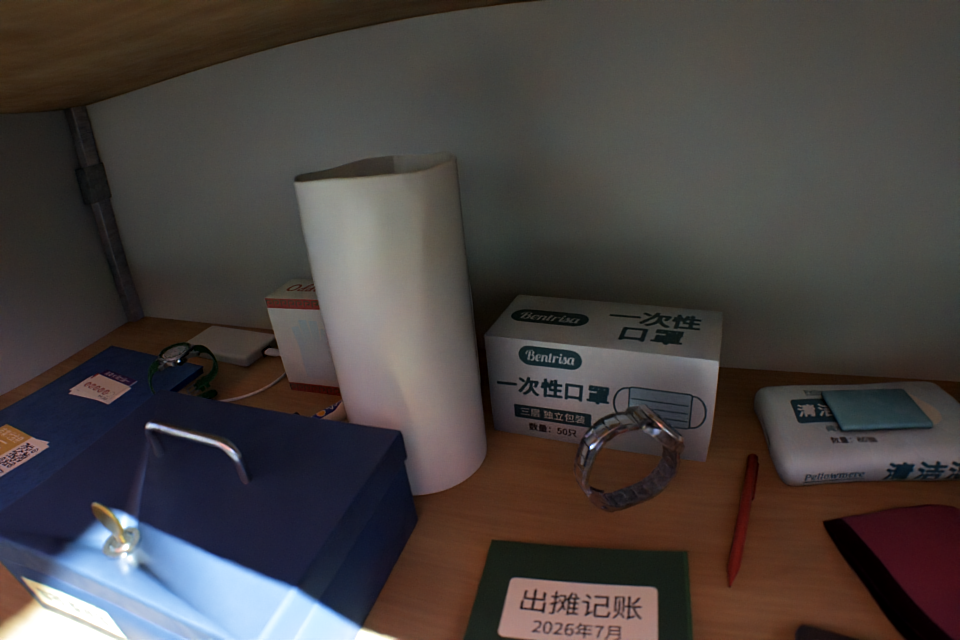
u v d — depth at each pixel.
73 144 0.688
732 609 0.288
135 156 0.688
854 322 0.478
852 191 0.428
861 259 0.450
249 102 0.588
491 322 0.615
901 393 0.394
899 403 0.382
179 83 0.607
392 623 0.307
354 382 0.379
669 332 0.421
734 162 0.456
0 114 0.592
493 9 0.462
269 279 0.698
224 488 0.307
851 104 0.397
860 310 0.471
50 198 0.663
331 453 0.337
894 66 0.371
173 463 0.331
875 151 0.405
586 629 0.281
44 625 0.300
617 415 0.363
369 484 0.314
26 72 0.348
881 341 0.475
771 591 0.294
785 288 0.490
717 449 0.430
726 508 0.368
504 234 0.563
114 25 0.256
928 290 0.437
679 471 0.412
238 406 0.395
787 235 0.467
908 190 0.408
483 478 0.431
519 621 0.292
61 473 0.320
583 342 0.419
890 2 0.354
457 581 0.337
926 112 0.377
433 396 0.381
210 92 0.598
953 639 0.236
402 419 0.382
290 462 0.330
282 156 0.606
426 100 0.524
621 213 0.514
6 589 0.329
